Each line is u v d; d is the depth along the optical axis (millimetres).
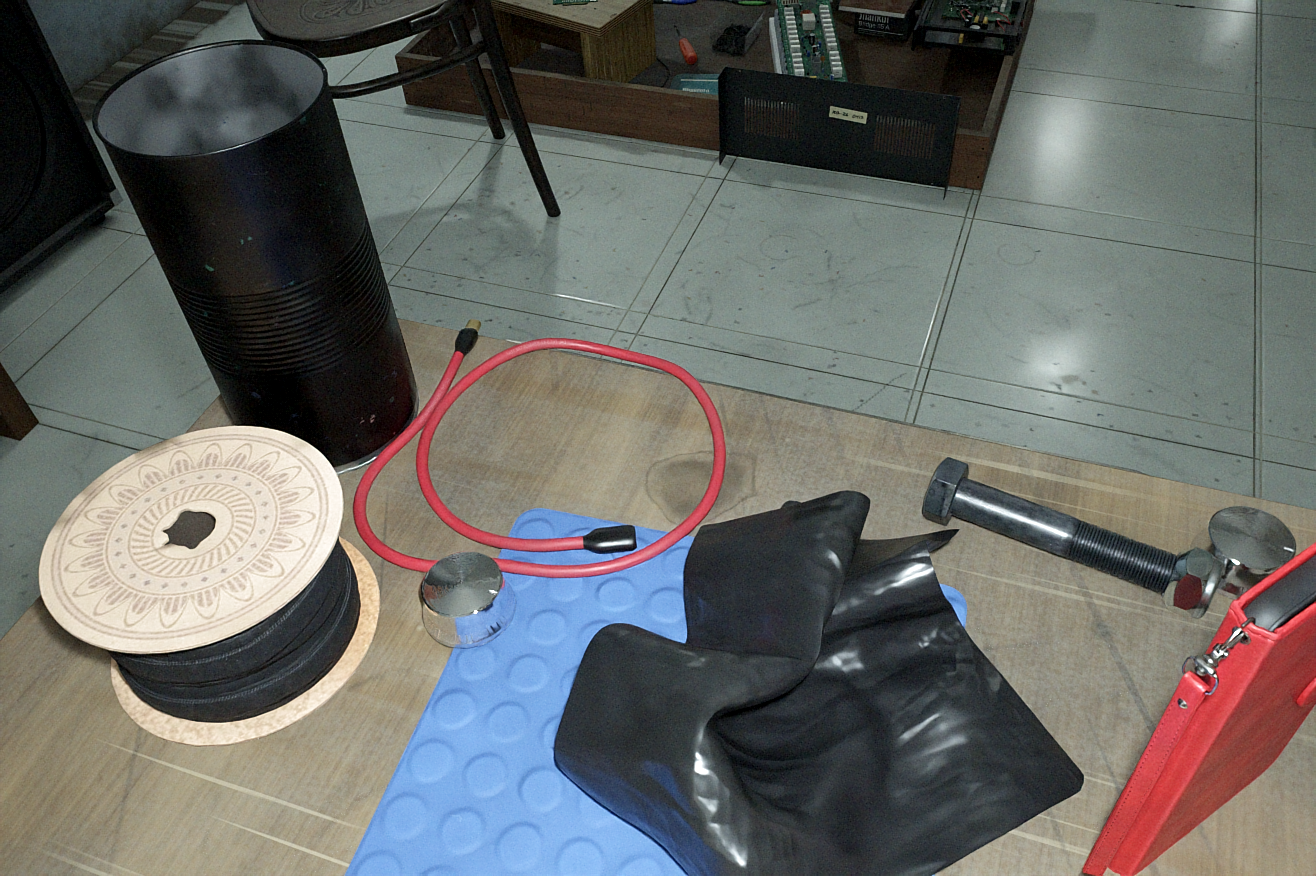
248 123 557
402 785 472
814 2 2441
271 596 457
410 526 577
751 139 2287
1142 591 526
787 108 2209
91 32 2676
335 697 509
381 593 548
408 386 618
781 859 408
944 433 603
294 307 525
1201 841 443
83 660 530
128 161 469
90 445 1832
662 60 2551
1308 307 1914
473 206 2251
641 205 2224
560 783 469
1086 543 519
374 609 539
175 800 478
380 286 570
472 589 515
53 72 2055
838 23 2632
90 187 2221
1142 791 371
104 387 1929
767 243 2116
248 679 483
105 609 454
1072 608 522
